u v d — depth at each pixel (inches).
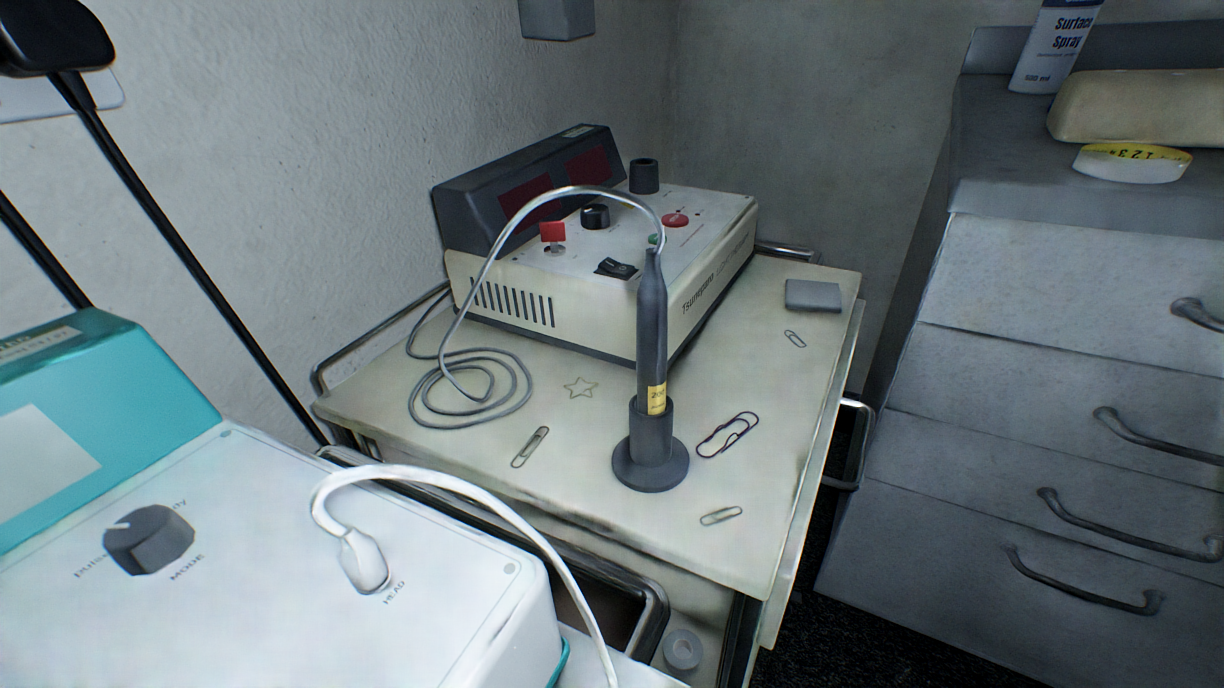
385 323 20.67
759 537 14.11
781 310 23.13
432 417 18.14
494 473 16.09
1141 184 19.90
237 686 7.78
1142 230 19.86
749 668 30.75
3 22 11.02
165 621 8.59
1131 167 19.84
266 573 9.20
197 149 16.64
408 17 22.05
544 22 27.36
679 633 31.42
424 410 18.44
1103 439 25.44
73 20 11.80
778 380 19.32
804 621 43.14
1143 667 31.77
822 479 18.96
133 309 16.20
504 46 27.42
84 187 14.65
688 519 14.62
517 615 8.77
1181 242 20.32
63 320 11.36
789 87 44.23
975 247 23.24
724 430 17.34
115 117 14.86
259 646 8.22
